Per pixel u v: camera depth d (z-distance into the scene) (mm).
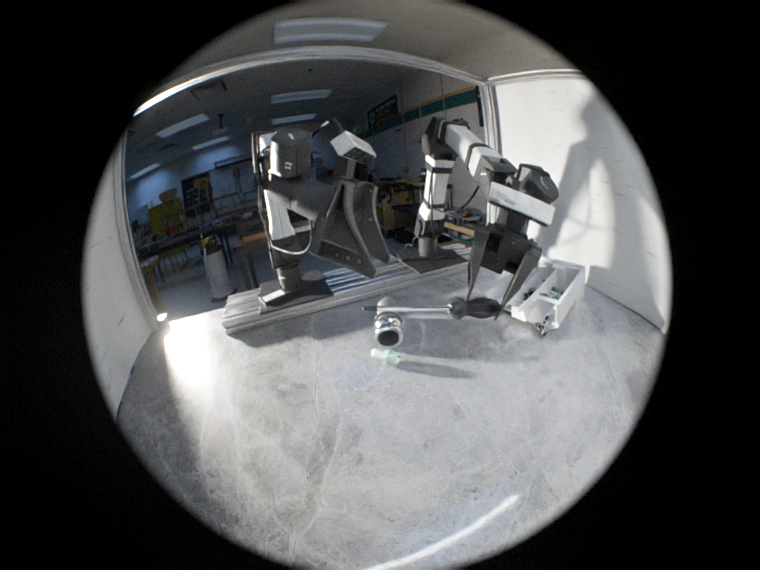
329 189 291
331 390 396
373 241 376
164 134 2551
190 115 2431
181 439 253
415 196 3954
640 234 373
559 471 181
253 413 340
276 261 575
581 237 622
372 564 120
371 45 1847
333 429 322
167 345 498
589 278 624
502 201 261
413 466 256
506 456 239
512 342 458
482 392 358
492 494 191
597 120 367
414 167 3717
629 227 412
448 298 651
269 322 593
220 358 468
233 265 3578
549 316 491
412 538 155
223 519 144
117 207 364
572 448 205
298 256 601
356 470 256
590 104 355
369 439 304
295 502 203
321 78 2781
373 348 495
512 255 318
